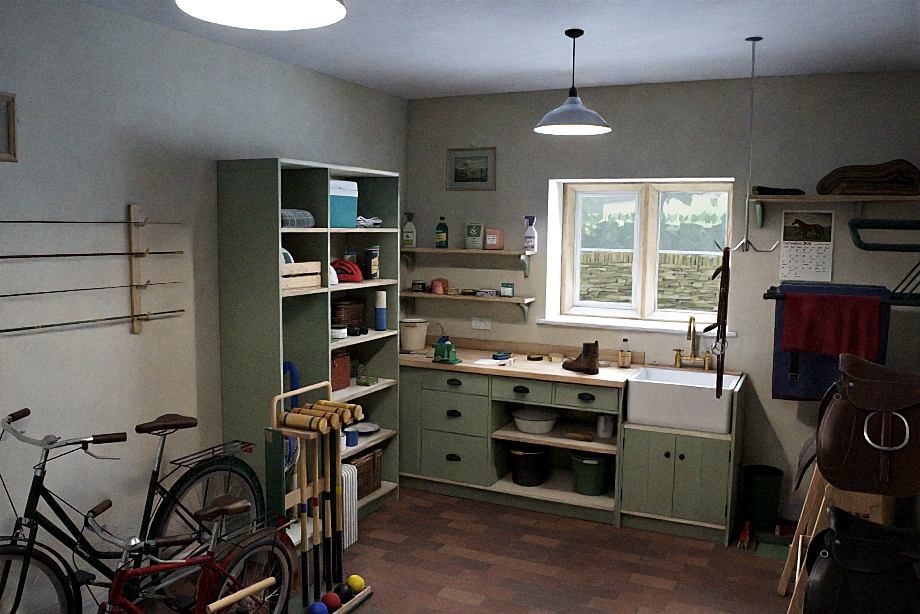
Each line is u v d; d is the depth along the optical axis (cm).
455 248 543.0
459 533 439.9
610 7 312.8
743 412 457.4
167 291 359.2
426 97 542.9
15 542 260.2
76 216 311.6
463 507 481.1
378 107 517.1
